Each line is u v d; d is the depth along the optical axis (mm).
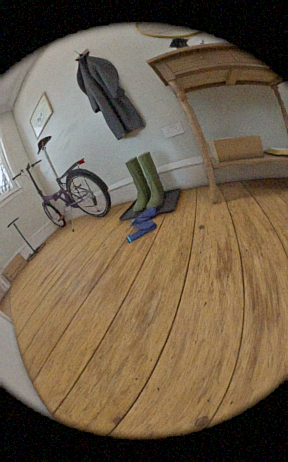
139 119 636
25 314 411
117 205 1266
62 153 1102
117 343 232
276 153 273
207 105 434
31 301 499
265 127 320
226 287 245
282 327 81
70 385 114
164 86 432
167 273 371
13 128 901
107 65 328
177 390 92
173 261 400
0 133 704
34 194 1562
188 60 135
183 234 488
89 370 166
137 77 415
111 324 294
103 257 592
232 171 636
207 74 197
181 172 814
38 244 1596
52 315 372
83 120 772
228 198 546
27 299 530
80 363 186
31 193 1512
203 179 775
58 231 1686
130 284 393
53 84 455
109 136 832
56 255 904
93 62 276
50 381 109
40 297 505
